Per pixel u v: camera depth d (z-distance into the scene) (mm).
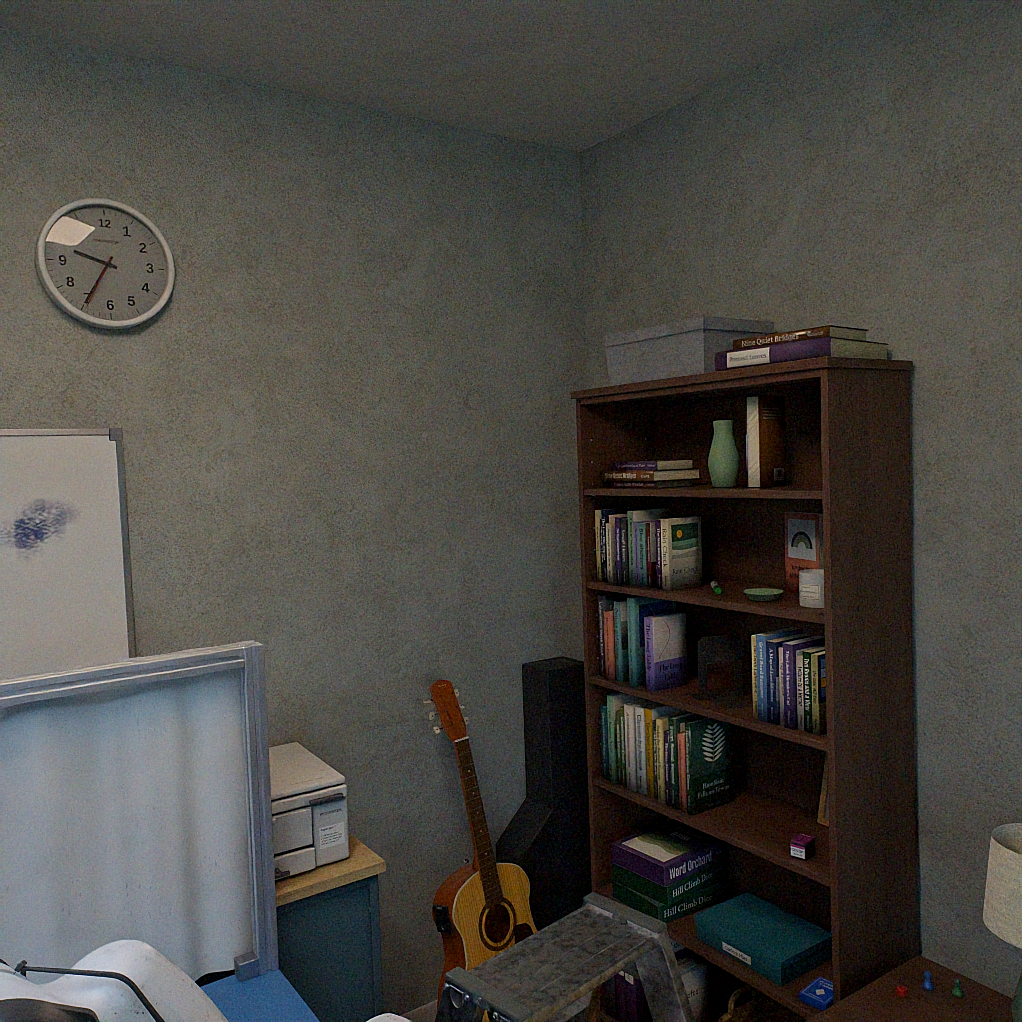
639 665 2487
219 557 2346
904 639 2070
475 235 2763
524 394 2882
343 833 2110
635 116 2692
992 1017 1818
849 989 1982
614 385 2468
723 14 2095
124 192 2196
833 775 1939
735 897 2449
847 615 1948
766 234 2380
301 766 2196
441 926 2410
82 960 715
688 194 2598
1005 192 1878
